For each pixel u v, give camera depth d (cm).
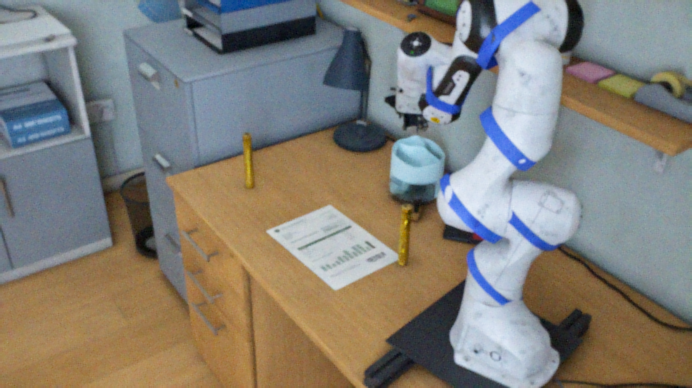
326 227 187.4
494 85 189.8
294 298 163.6
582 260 177.9
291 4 220.0
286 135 228.6
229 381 222.1
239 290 188.4
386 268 173.9
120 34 303.3
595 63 161.6
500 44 118.1
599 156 168.7
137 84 233.1
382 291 166.6
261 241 181.6
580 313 156.7
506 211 124.0
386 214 193.6
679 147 130.0
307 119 230.7
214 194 199.4
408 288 167.8
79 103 261.3
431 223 190.6
